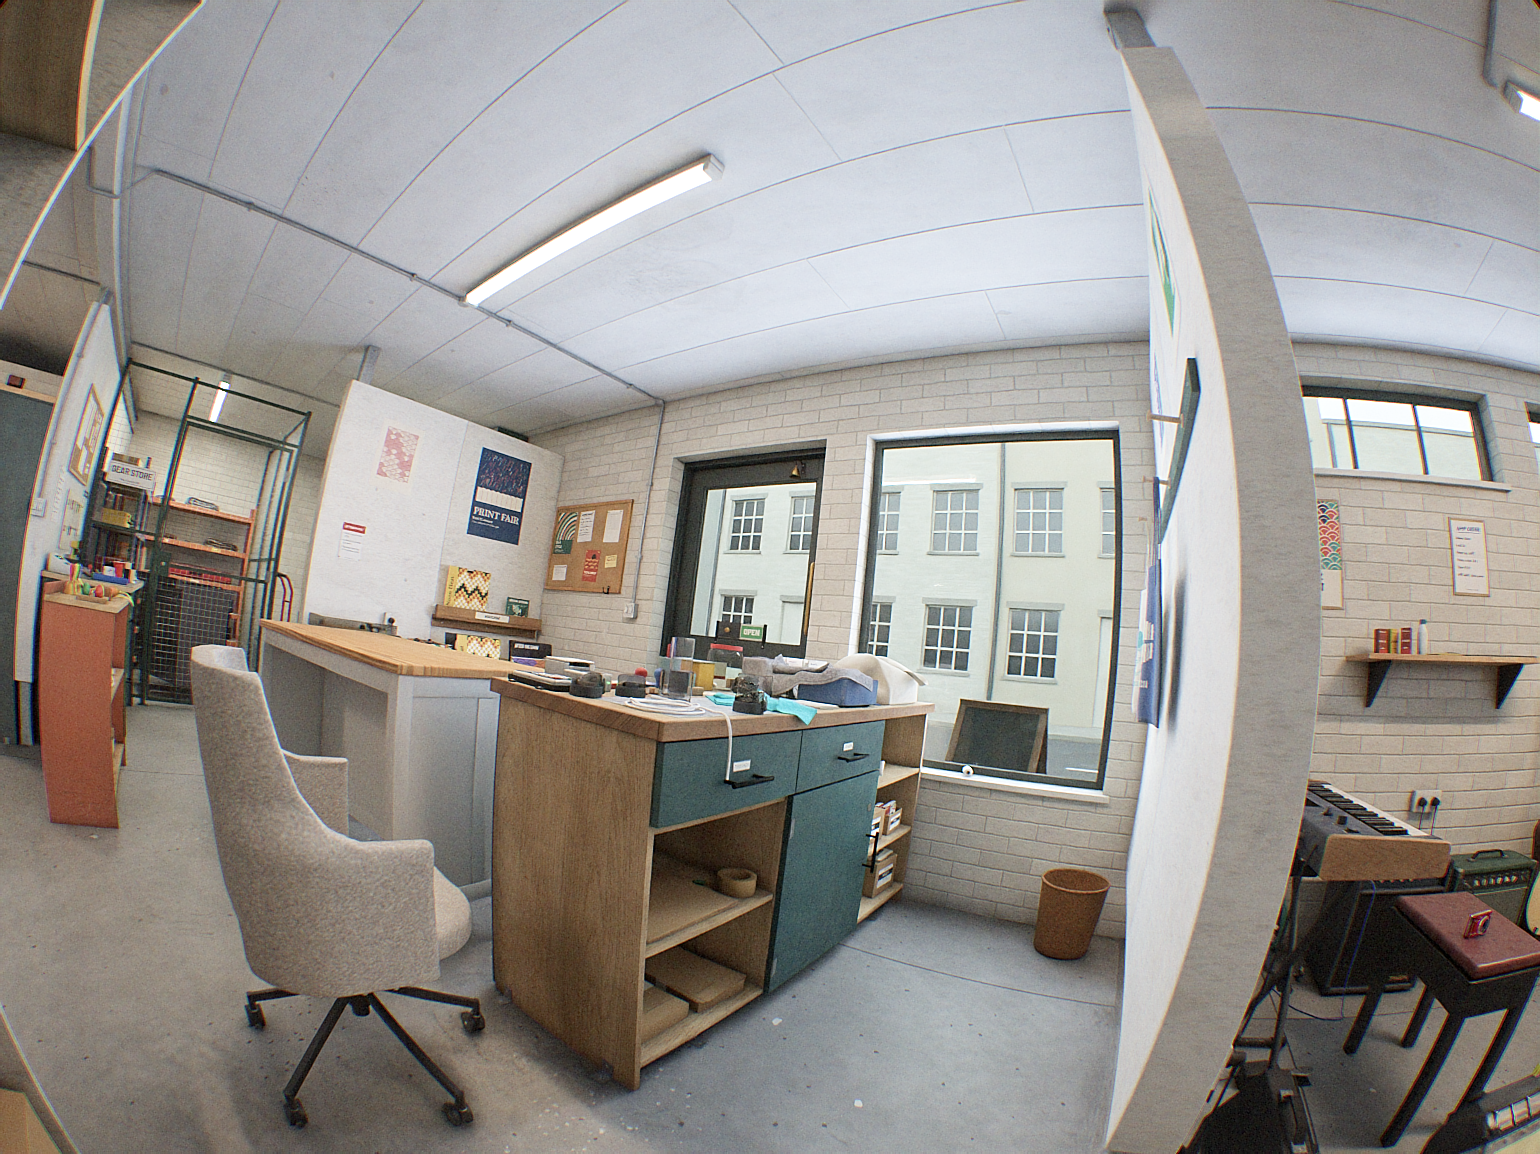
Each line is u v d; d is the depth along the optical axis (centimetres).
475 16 89.2
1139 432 212.4
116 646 164.1
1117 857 194.0
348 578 285.1
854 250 196.3
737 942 149.3
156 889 99.3
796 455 318.0
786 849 146.3
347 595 284.8
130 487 278.9
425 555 327.9
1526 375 90.7
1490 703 106.0
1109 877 193.9
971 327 236.3
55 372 219.8
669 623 353.9
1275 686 54.5
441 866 139.2
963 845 229.6
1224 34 64.5
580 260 213.5
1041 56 95.1
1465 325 100.4
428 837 136.1
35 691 145.6
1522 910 56.9
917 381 272.4
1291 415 55.8
